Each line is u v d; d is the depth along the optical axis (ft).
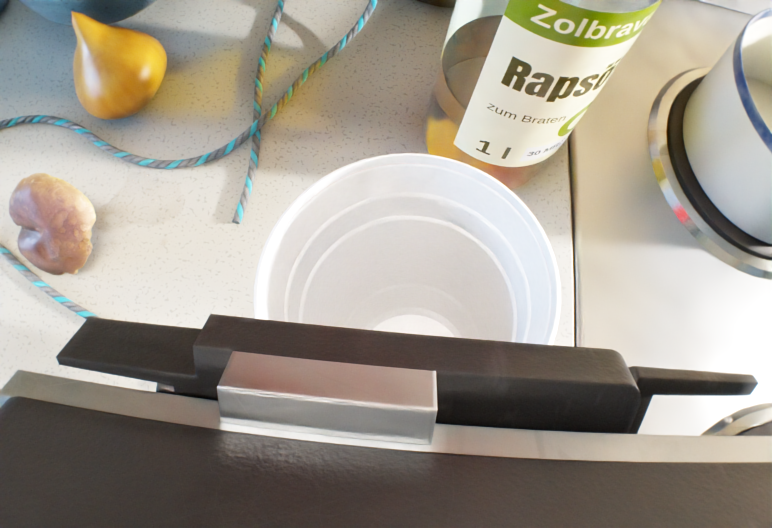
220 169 1.101
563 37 0.690
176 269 1.030
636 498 0.178
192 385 0.222
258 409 0.197
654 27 1.325
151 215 1.059
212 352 0.214
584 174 1.163
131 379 0.959
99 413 0.195
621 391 0.212
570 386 0.212
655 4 0.656
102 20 1.073
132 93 1.005
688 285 1.102
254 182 1.098
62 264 0.959
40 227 0.918
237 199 1.083
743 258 1.114
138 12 1.120
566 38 0.691
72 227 0.923
